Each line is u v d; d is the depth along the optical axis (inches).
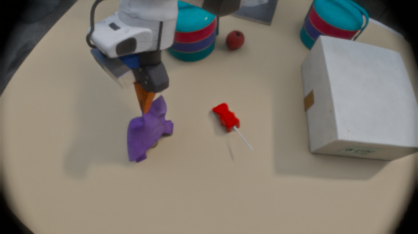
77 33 29.84
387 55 19.90
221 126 22.96
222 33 28.89
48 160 21.48
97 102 24.49
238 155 21.57
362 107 17.20
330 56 19.62
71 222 18.79
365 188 19.75
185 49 24.41
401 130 16.19
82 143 22.31
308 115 22.67
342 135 16.14
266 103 24.10
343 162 21.01
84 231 18.48
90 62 27.19
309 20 25.11
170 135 22.60
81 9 32.46
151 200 19.80
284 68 26.20
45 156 21.67
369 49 20.16
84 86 25.54
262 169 20.92
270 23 29.07
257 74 25.84
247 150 21.78
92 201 19.72
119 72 10.57
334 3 22.83
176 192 20.11
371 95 17.72
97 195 19.97
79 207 19.44
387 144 15.76
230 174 20.76
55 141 22.43
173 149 21.93
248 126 22.92
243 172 20.83
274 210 19.26
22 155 21.69
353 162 20.97
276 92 24.71
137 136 18.14
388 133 16.11
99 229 18.61
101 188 20.27
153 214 19.26
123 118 23.54
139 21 9.71
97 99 24.67
